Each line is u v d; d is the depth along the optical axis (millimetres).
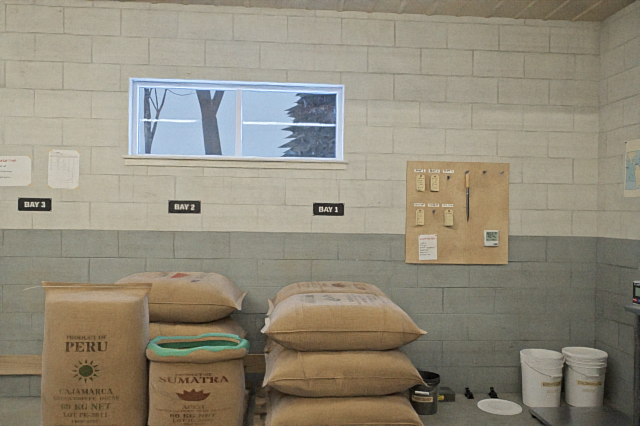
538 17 4297
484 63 4303
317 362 2983
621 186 4071
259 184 4180
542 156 4342
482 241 4289
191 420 2947
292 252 4201
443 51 4279
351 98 4228
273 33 4182
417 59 4264
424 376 4015
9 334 4051
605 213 4266
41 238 4064
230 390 2994
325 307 3016
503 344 4326
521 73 4326
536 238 4341
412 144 4265
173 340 3228
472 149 4300
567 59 4353
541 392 3968
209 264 4155
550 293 4352
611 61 4219
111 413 2924
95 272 4094
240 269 4172
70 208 4078
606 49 4286
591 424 3548
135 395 2988
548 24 4340
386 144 4250
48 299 2974
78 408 2906
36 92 4056
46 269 4068
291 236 4199
